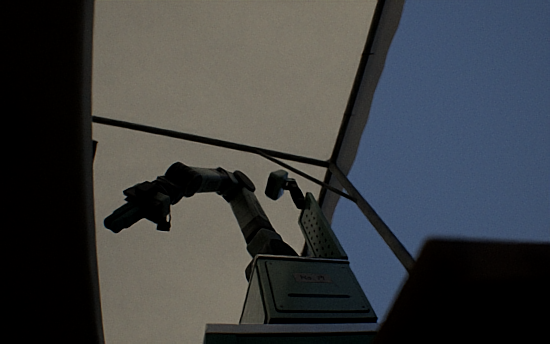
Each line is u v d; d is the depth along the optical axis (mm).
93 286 423
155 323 3061
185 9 1918
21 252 369
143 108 2219
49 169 331
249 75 2120
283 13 1941
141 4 1903
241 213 1014
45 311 417
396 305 135
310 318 538
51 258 381
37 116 304
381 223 1682
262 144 2347
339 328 426
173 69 2095
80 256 387
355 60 2100
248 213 995
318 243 848
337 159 2381
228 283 2847
